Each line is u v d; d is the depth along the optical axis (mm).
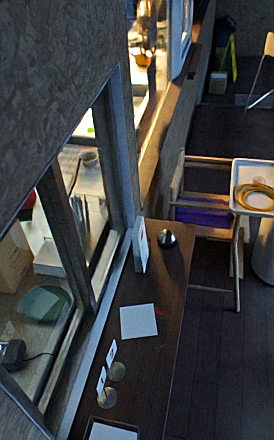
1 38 491
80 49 753
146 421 986
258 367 1855
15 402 652
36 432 763
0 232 544
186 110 3035
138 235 1210
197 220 1880
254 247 2244
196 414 1708
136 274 1348
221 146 3338
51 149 677
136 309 1237
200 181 2978
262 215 1581
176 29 2367
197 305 2134
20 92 552
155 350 1131
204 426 1670
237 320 2052
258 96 4866
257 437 1629
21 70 548
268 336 1974
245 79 5290
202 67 4274
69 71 713
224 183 2946
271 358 1885
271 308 2097
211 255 2404
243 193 1697
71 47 709
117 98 1094
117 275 1334
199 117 3747
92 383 1067
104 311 1227
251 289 2197
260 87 5077
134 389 1049
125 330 1182
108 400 1024
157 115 2204
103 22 867
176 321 1200
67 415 995
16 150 560
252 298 2151
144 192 1679
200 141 3416
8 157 541
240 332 1998
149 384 1057
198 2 4120
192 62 2818
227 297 2164
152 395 1034
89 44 797
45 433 803
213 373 1843
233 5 5441
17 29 525
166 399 1025
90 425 985
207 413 1709
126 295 1283
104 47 894
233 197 1679
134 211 1469
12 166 555
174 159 2607
